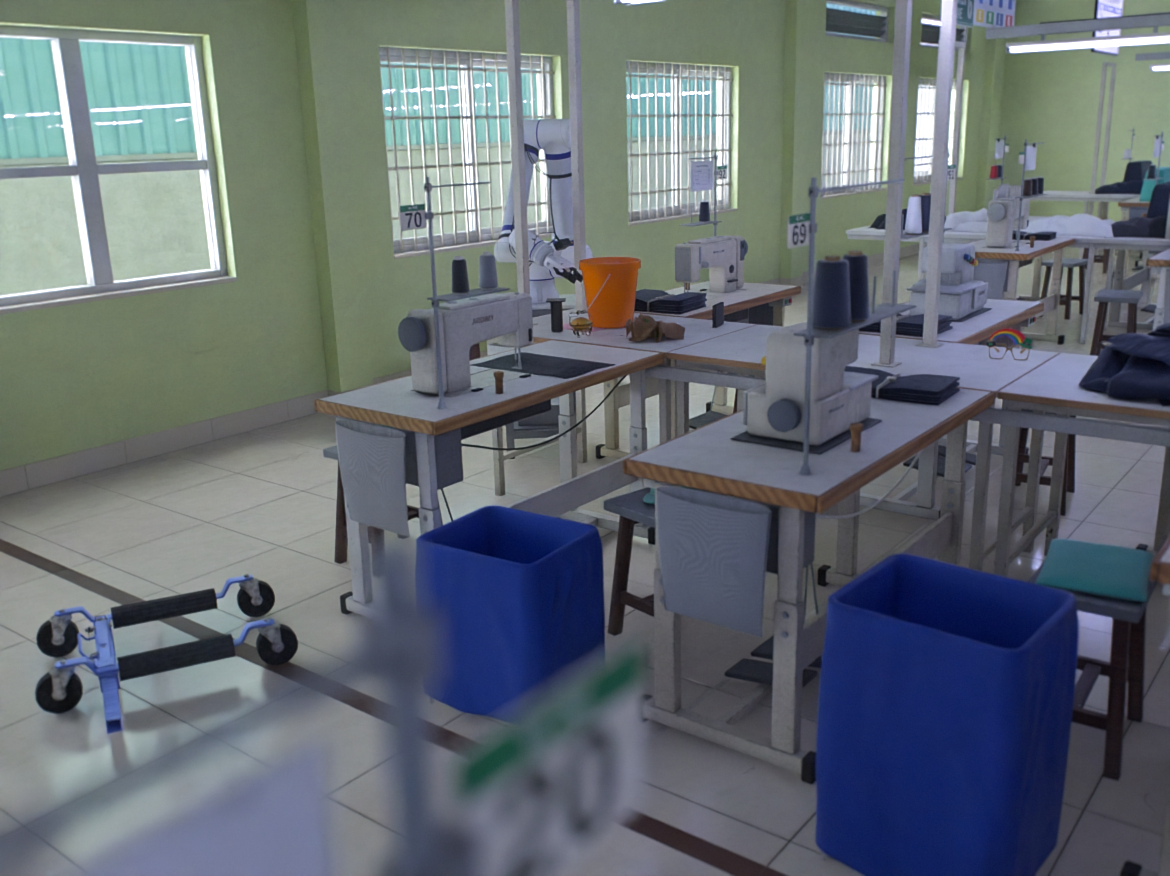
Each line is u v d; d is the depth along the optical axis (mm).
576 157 4832
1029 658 1988
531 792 366
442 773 2744
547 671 2829
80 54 5101
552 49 7602
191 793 2689
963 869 2116
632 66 8474
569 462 4393
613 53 8149
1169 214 7337
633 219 8776
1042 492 4696
